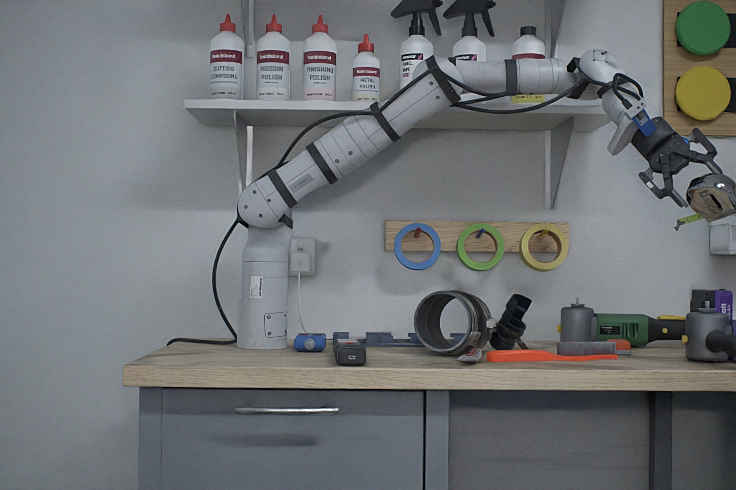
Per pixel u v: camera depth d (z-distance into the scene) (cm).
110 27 220.8
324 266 220.5
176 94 220.7
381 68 221.8
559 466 220.5
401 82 208.4
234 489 161.0
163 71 220.8
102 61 220.6
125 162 220.1
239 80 206.0
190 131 220.6
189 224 220.1
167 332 219.4
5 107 219.9
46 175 219.7
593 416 220.9
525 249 212.9
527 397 220.7
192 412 161.1
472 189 221.6
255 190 189.0
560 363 168.6
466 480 220.0
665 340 221.7
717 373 159.4
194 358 170.2
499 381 158.7
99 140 220.1
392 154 221.4
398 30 222.1
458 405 220.4
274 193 188.2
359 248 220.7
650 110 180.6
